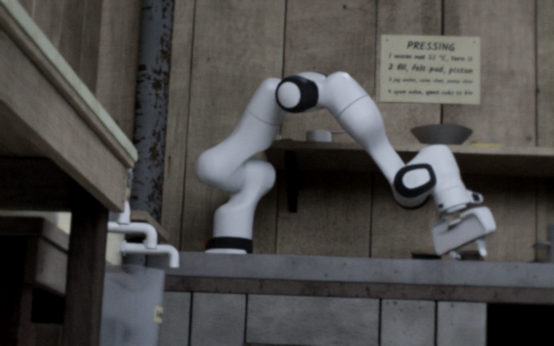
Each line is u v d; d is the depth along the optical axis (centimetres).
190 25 406.7
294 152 369.1
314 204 391.4
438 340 316.0
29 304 204.8
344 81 337.4
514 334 373.2
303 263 322.3
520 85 394.1
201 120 399.9
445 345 315.6
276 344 318.9
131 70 405.1
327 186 392.3
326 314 319.3
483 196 387.7
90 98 165.1
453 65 396.6
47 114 147.7
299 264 322.3
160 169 382.1
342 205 390.7
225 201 393.9
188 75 403.3
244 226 353.0
